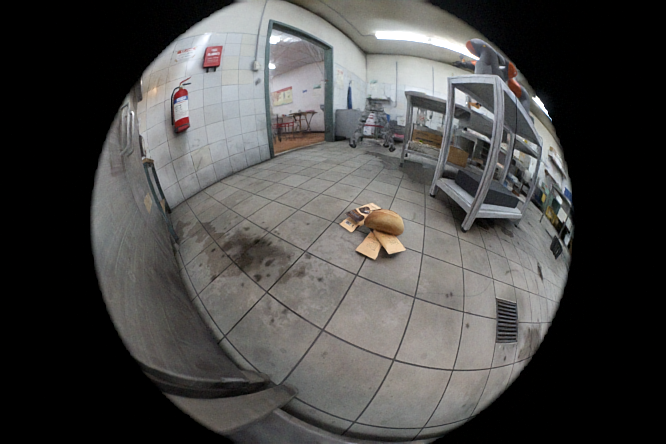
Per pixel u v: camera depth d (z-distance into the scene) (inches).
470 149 95.88
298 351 10.43
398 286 16.12
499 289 11.82
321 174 45.20
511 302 8.90
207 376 2.19
